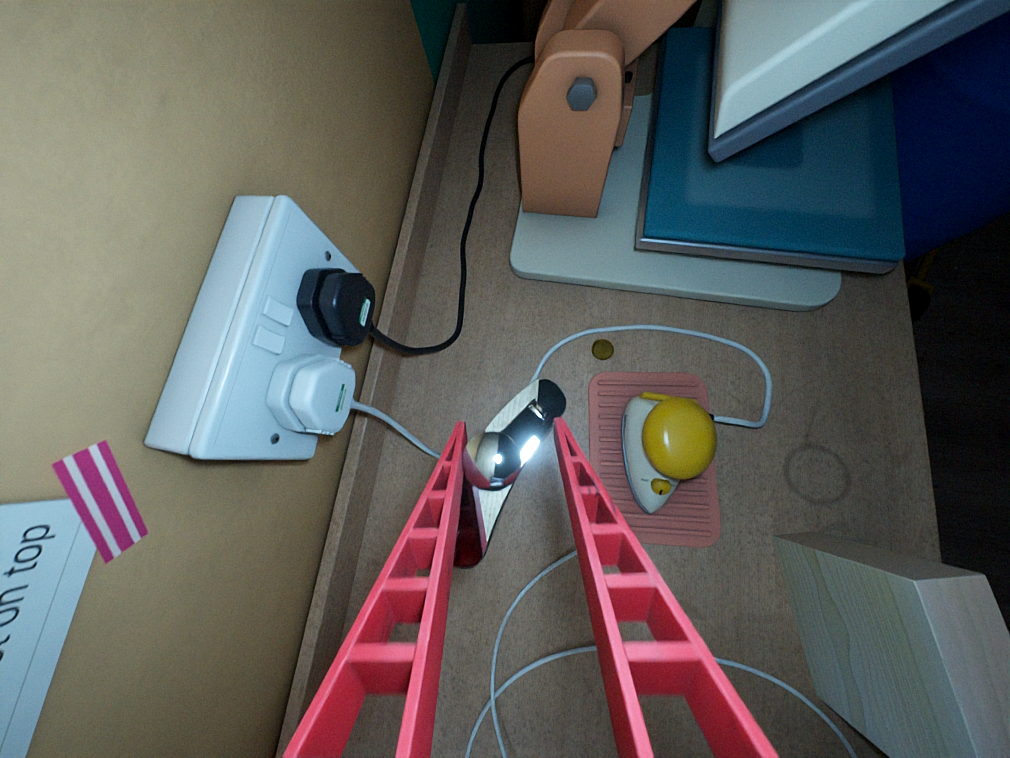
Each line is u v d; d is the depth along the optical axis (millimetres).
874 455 319
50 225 125
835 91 166
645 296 386
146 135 150
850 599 237
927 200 795
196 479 192
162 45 151
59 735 143
